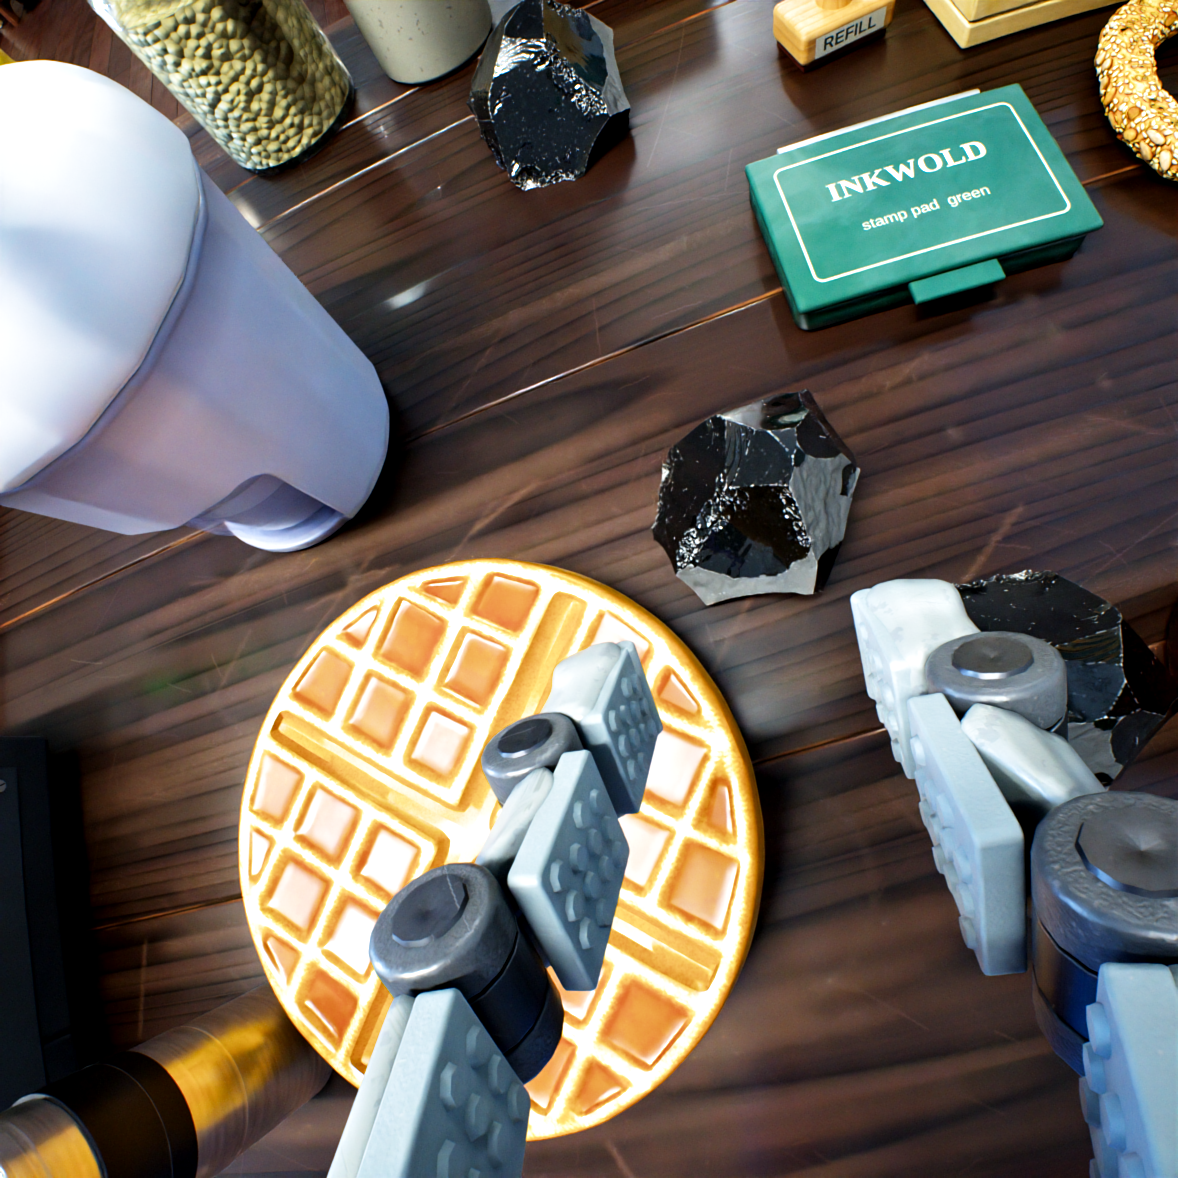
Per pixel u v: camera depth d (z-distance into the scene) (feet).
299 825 0.634
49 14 8.034
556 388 0.800
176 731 0.851
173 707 0.861
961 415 0.666
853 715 0.637
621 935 0.543
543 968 0.192
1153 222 0.649
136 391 0.469
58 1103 0.443
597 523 0.749
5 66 0.409
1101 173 0.674
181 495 0.582
